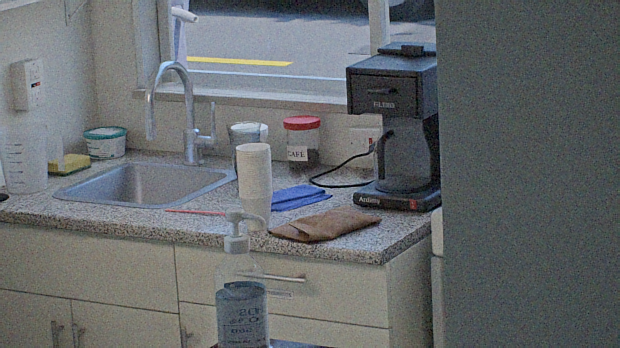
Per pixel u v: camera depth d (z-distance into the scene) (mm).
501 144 532
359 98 3706
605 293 528
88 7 4389
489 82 529
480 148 536
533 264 537
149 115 4035
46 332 3962
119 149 4322
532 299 540
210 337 3741
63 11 4299
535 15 516
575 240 528
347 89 3715
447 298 555
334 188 3943
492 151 534
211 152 4325
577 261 530
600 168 518
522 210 534
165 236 3700
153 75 4043
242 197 3628
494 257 543
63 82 4322
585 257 528
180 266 3733
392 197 3730
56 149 4318
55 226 3839
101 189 4146
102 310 3866
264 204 3628
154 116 4045
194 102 4289
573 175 523
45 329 3961
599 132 516
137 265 3788
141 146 4423
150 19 4371
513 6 519
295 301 3613
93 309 3878
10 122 4150
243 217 2327
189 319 3756
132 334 3842
